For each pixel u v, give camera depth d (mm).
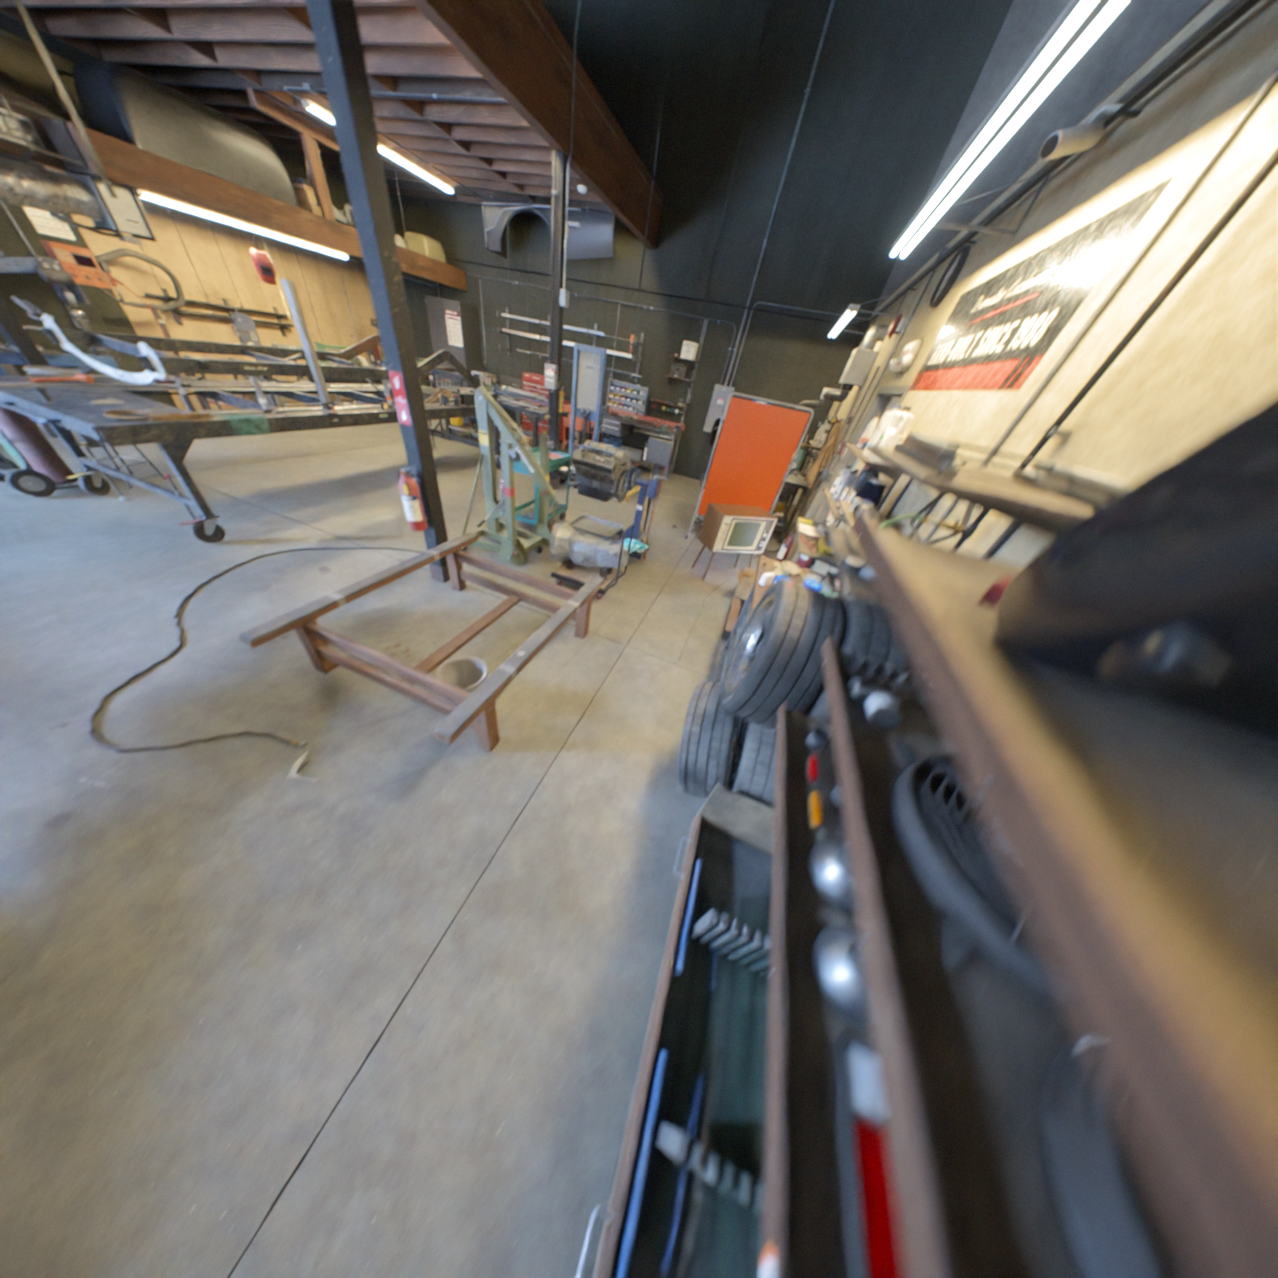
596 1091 1167
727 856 1652
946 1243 290
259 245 5961
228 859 1479
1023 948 448
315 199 5333
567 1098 1147
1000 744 282
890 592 545
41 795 1546
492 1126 1084
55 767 1637
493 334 7935
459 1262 919
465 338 7723
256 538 3364
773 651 1202
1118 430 939
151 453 4467
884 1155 477
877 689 896
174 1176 946
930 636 415
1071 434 1081
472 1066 1166
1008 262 1873
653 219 5792
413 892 1492
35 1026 1092
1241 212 838
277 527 3578
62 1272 837
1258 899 236
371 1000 1241
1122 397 962
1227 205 876
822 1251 452
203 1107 1031
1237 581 257
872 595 956
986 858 532
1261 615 260
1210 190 933
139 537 3085
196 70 4326
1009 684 393
